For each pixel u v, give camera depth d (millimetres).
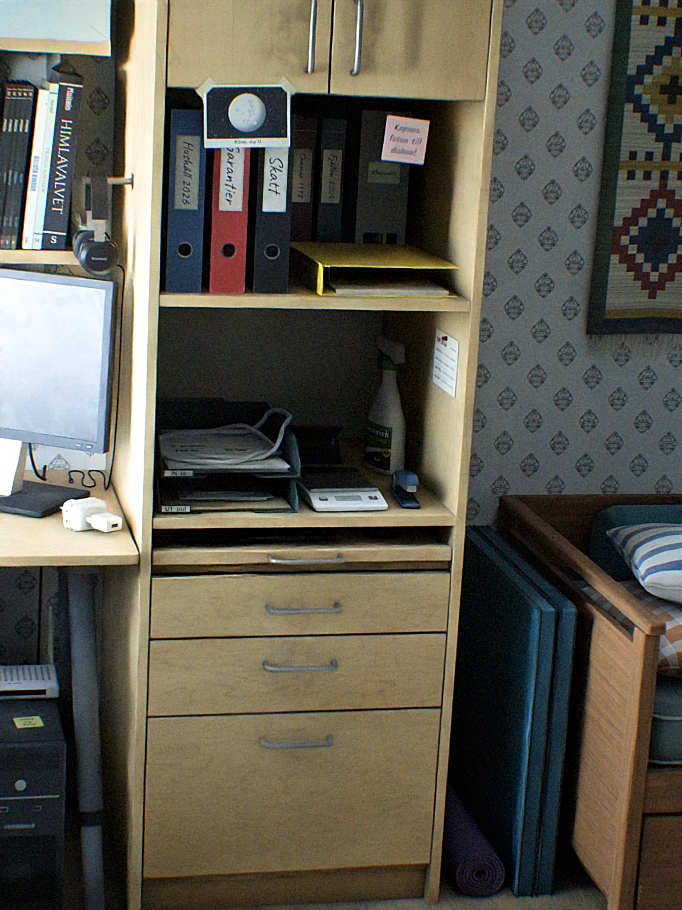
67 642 3678
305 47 3067
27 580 3836
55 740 3331
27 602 3848
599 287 3939
